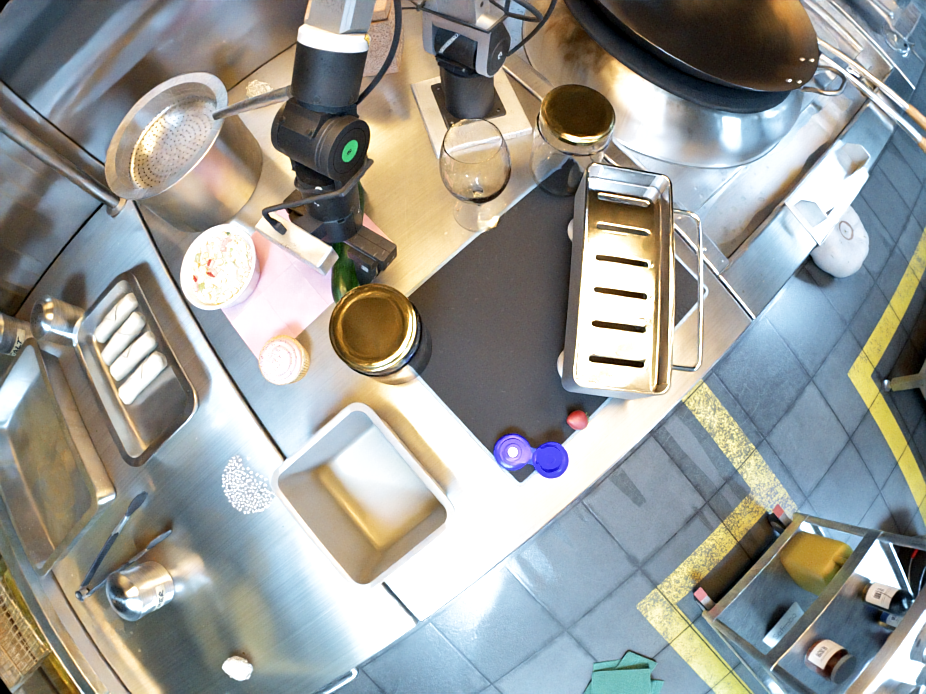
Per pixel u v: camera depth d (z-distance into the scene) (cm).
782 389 131.4
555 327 54.7
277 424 53.6
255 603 49.5
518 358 54.2
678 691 114.4
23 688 37.2
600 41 53.6
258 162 58.5
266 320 56.0
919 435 125.9
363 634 48.8
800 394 130.9
